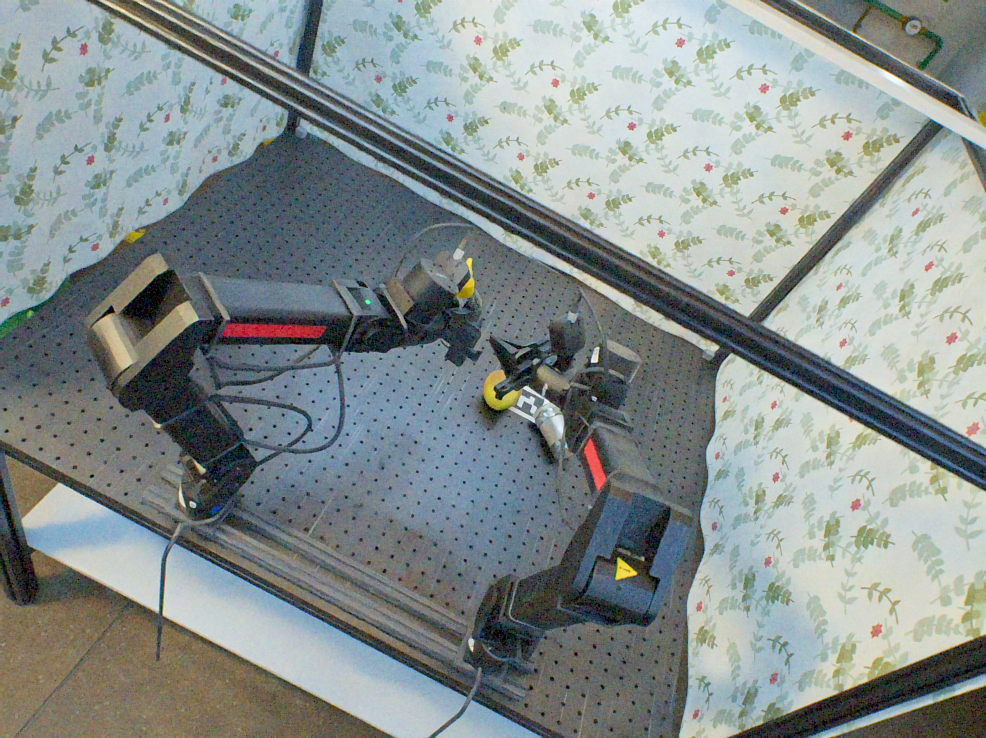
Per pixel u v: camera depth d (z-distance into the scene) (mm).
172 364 604
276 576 924
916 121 1173
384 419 1151
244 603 1348
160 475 954
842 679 745
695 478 1329
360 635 935
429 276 807
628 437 783
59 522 1320
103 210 1087
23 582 1343
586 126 1354
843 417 997
